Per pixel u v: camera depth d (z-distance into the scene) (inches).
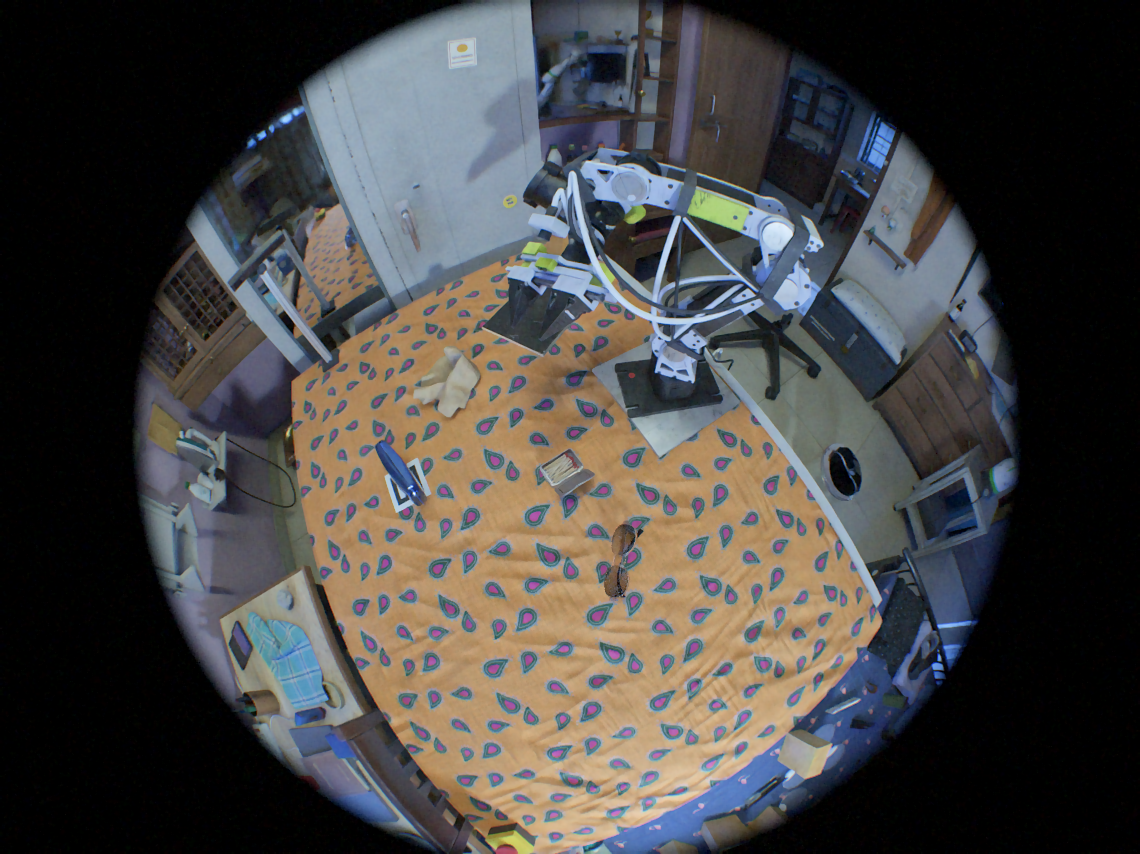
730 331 70.71
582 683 18.14
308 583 23.66
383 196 24.32
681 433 25.61
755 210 11.40
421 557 22.01
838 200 99.94
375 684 17.10
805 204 113.20
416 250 30.91
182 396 24.57
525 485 24.44
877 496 52.06
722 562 21.54
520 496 24.08
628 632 19.73
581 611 20.49
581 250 15.34
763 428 26.06
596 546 22.45
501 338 30.52
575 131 45.36
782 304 15.34
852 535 49.14
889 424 59.64
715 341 64.86
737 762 13.77
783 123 88.22
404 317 32.63
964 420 34.42
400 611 20.09
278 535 46.98
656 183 12.13
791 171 105.24
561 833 11.13
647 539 22.56
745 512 23.06
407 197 26.13
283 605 20.93
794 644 18.07
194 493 25.45
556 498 23.99
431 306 33.10
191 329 20.79
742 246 87.80
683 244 67.27
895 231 41.29
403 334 31.47
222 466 32.34
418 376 28.96
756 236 12.59
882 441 57.70
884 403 57.28
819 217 108.85
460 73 16.27
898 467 54.51
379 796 12.84
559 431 26.27
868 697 21.31
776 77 34.74
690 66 35.54
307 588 23.41
